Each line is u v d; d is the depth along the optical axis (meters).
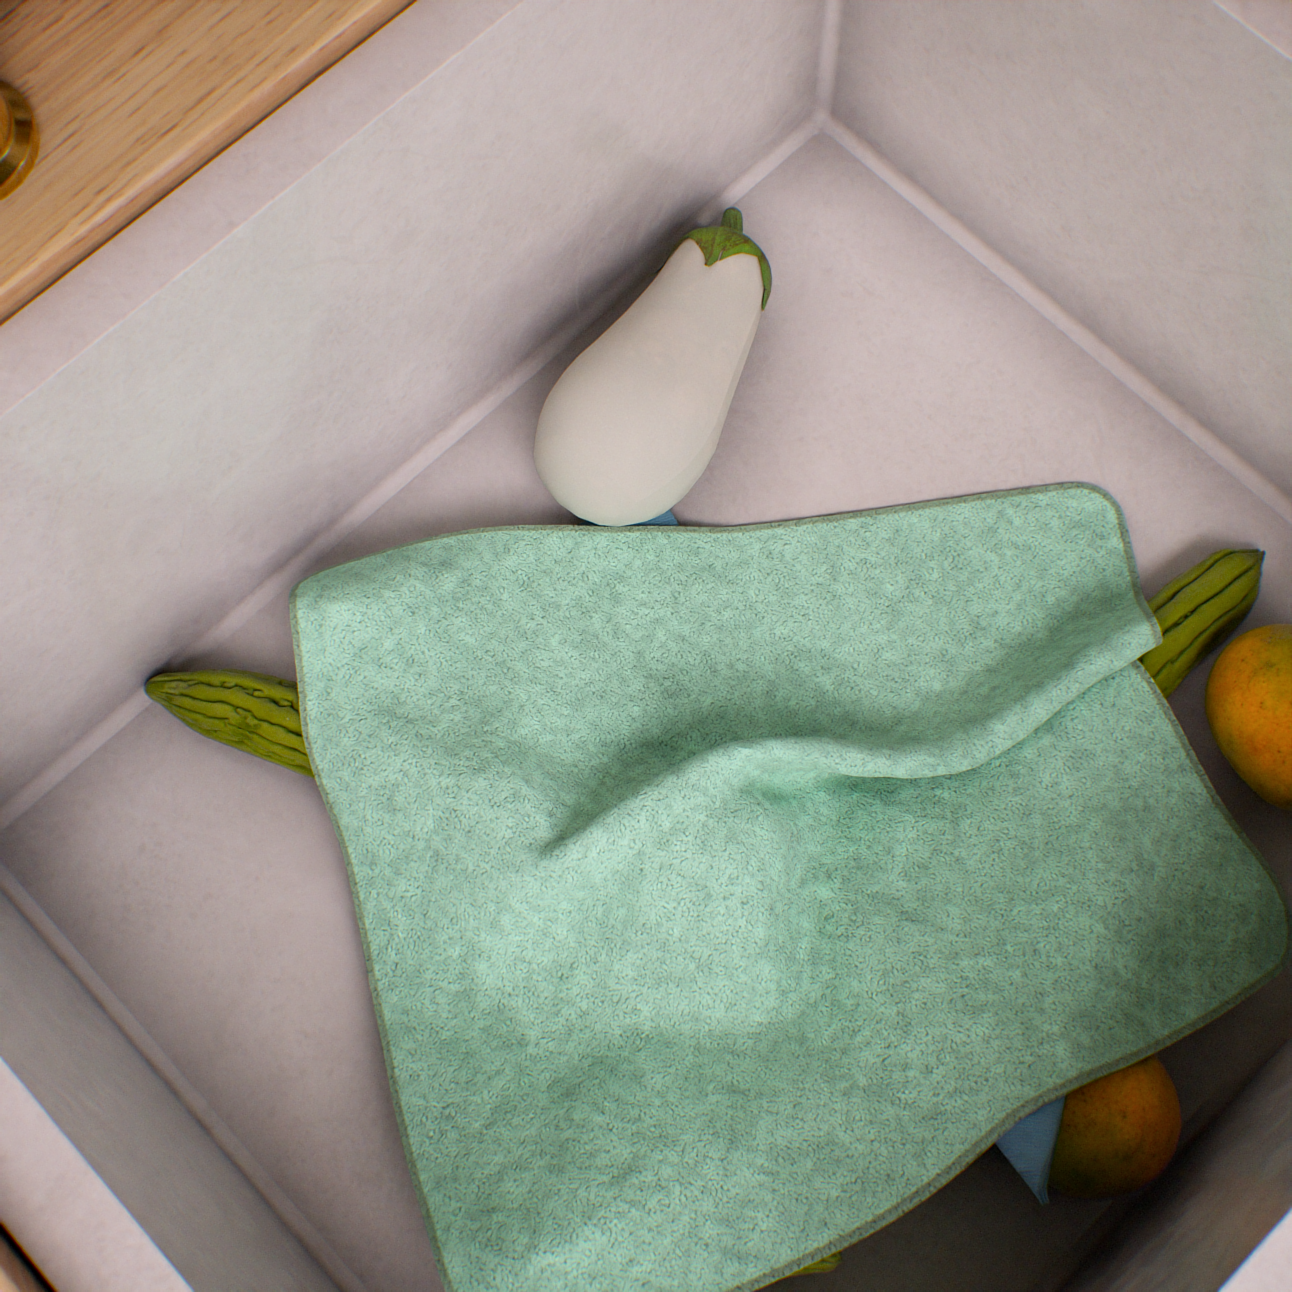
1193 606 0.793
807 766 0.752
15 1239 0.524
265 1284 0.611
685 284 0.822
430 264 0.745
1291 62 0.651
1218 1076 0.757
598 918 0.734
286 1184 0.750
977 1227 0.739
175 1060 0.767
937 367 0.869
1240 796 0.797
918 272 0.886
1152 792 0.766
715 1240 0.650
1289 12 0.657
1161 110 0.722
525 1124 0.692
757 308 0.839
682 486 0.803
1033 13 0.741
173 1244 0.543
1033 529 0.838
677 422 0.787
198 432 0.706
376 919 0.758
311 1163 0.752
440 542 0.808
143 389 0.660
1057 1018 0.686
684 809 0.720
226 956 0.781
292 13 0.652
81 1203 0.527
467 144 0.703
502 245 0.777
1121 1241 0.697
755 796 0.740
